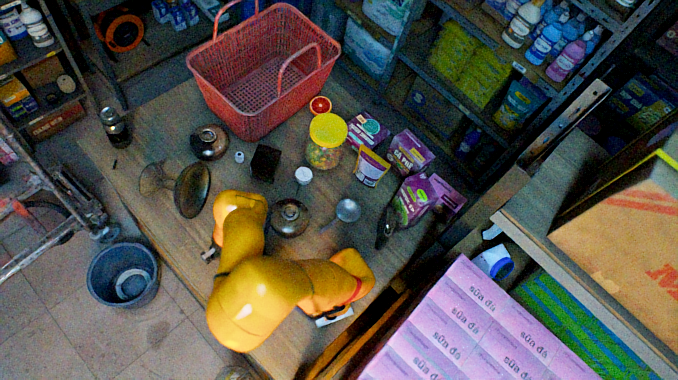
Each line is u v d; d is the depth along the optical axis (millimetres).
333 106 1541
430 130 2683
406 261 1316
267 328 538
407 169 1371
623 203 665
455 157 2634
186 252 1222
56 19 2242
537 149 1098
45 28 1921
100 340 1963
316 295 646
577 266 811
